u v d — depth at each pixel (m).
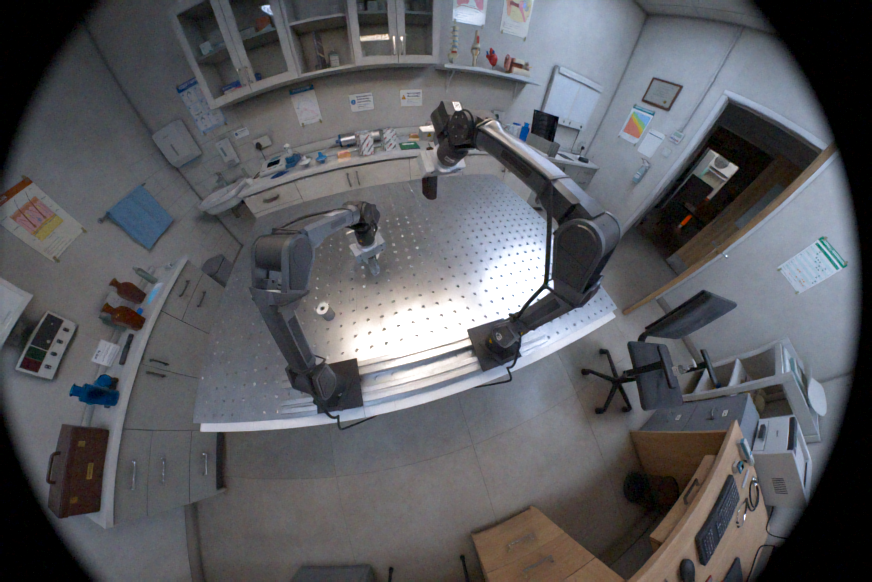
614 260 1.805
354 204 0.420
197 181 1.046
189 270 0.842
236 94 0.615
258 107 0.874
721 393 0.495
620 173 1.543
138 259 0.607
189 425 0.586
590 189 2.042
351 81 0.975
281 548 0.483
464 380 0.505
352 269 0.731
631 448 0.752
